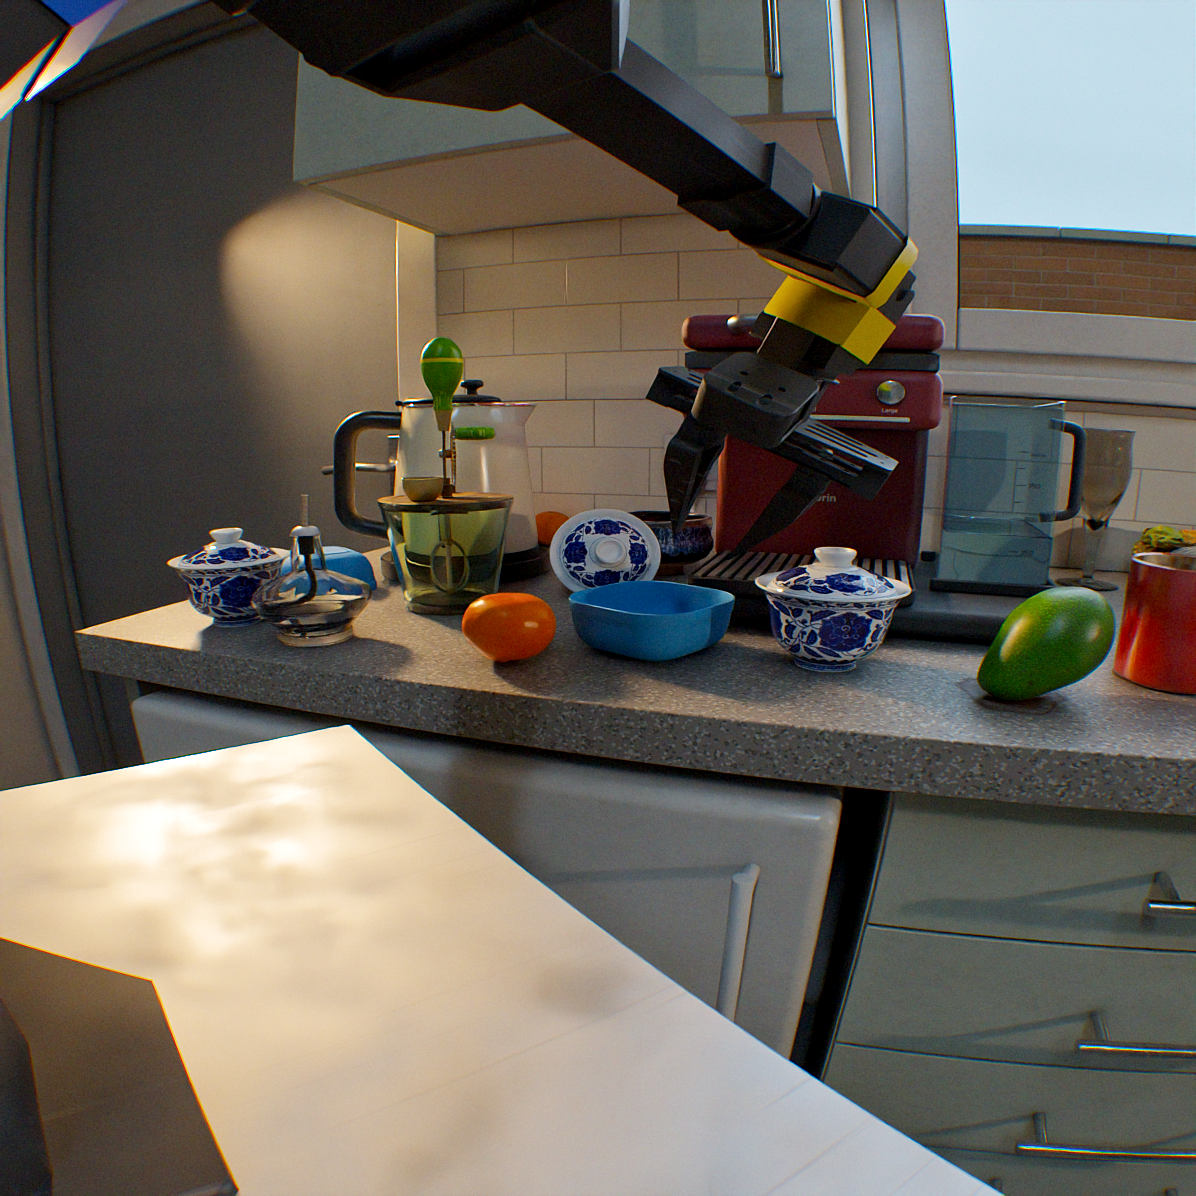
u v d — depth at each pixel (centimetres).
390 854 29.7
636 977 22.5
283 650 55.2
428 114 66.9
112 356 142.3
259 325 128.5
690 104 24.0
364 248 117.9
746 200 29.5
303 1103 16.7
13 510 149.7
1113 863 41.0
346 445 80.0
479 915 25.8
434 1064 18.5
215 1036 18.8
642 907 48.0
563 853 48.7
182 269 130.9
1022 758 37.5
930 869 45.1
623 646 51.5
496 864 29.2
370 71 21.8
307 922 24.8
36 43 10.3
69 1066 15.9
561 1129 16.3
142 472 147.4
